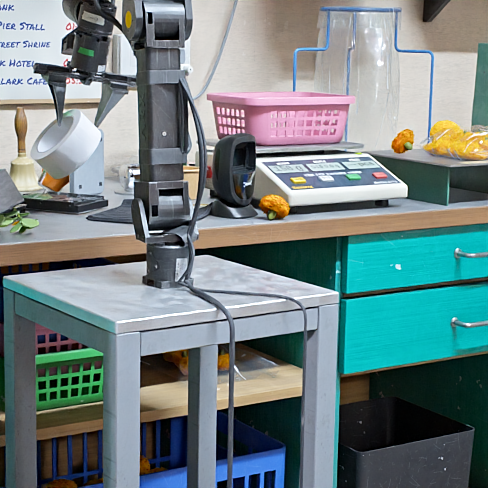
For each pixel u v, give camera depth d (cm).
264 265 241.4
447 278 233.9
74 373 205.5
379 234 223.5
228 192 212.3
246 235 206.9
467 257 231.9
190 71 246.9
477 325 234.6
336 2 294.9
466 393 285.8
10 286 177.3
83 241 191.0
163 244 172.0
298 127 232.6
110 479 157.1
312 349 172.8
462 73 319.2
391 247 225.4
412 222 225.7
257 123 228.3
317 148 233.3
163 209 172.7
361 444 271.9
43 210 218.3
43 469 270.6
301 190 218.1
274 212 211.7
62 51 204.3
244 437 243.7
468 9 317.1
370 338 226.0
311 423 174.4
